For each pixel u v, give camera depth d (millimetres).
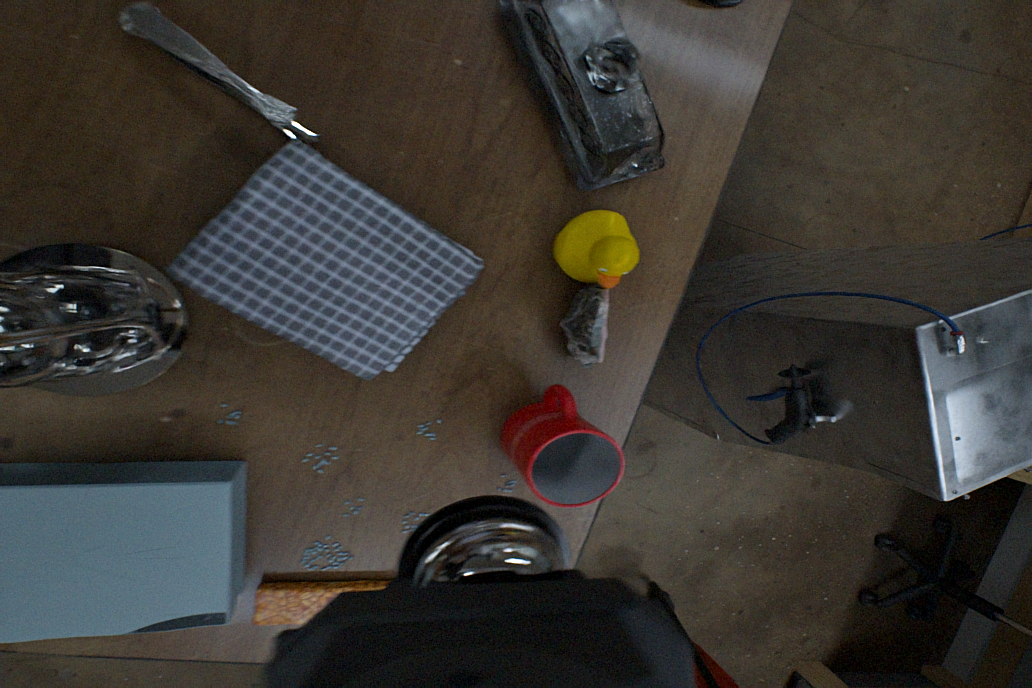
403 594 164
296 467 450
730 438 888
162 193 392
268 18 390
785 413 671
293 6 393
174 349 400
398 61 417
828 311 609
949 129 1462
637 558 1439
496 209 456
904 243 1487
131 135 381
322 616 148
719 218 1329
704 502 1463
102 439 410
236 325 420
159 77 379
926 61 1406
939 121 1449
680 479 1430
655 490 1416
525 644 130
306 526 460
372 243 370
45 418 397
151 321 391
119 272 378
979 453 524
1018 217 1579
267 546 455
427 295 395
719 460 1451
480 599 157
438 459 480
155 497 380
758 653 1611
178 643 450
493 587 168
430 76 425
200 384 421
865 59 1359
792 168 1358
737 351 766
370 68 413
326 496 460
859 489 1599
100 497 371
